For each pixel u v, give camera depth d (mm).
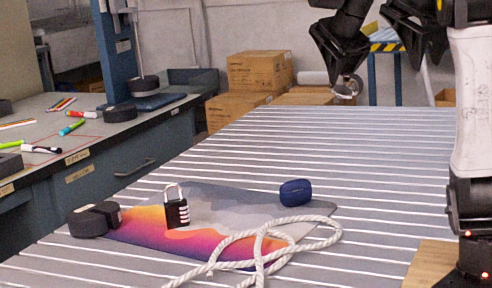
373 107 1846
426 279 883
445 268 906
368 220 1117
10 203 1486
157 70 5055
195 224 1169
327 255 1014
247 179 1378
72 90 4593
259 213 1186
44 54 4047
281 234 1067
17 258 1118
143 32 5008
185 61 4898
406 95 4135
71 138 1733
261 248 1047
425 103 4091
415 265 924
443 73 3977
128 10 1956
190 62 4878
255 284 942
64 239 1175
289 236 1053
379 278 921
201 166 1497
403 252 988
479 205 830
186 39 4832
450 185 857
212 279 964
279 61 4097
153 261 1062
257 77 4123
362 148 1497
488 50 785
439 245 974
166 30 4896
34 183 1541
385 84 4181
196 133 4462
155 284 975
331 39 1231
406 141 1521
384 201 1193
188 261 1037
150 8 4875
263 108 1983
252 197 1267
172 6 4772
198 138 4006
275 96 4122
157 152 1946
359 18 1202
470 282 845
